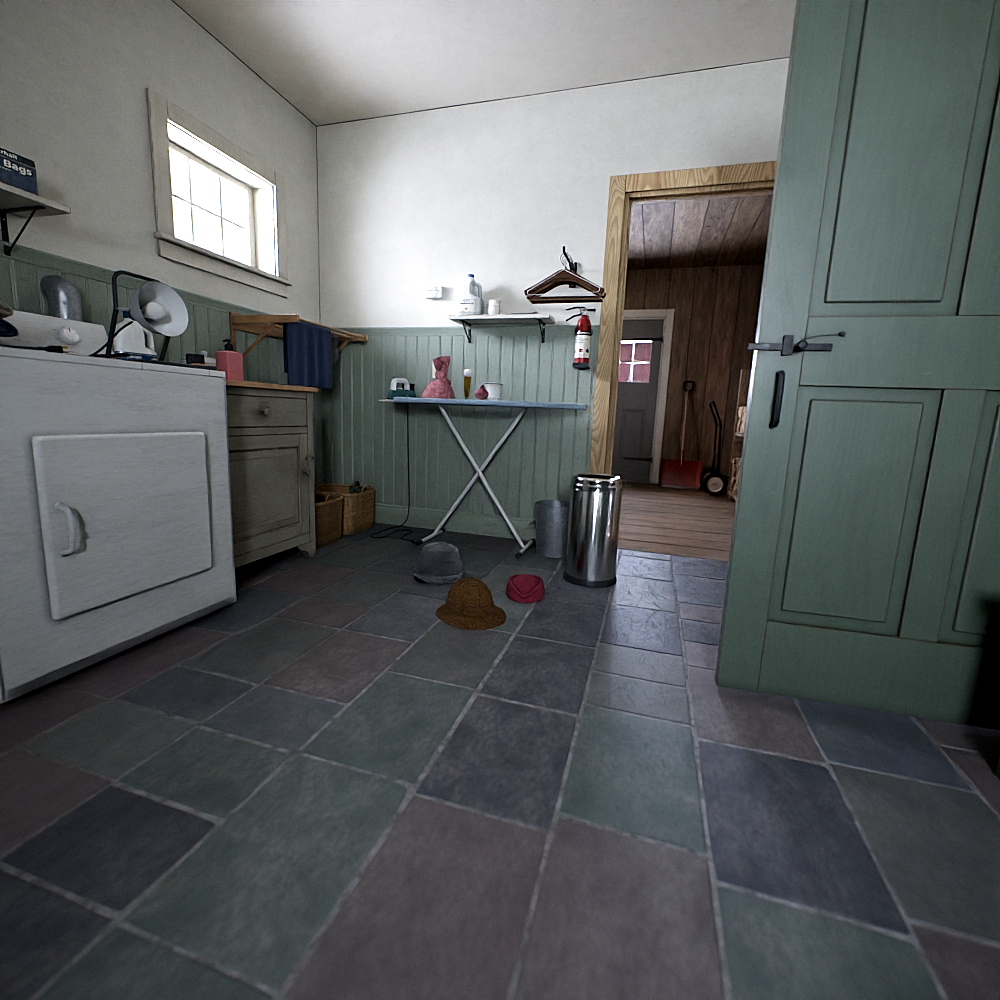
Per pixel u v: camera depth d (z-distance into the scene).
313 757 1.144
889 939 0.788
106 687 1.381
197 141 2.428
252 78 2.702
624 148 2.703
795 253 1.284
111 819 0.950
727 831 0.983
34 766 1.077
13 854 0.869
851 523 1.350
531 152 2.846
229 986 0.687
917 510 1.314
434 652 1.659
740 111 2.523
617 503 2.335
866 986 0.721
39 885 0.819
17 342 1.644
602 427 2.933
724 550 3.148
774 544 1.401
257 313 2.868
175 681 1.425
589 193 2.787
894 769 1.183
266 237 2.958
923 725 1.364
